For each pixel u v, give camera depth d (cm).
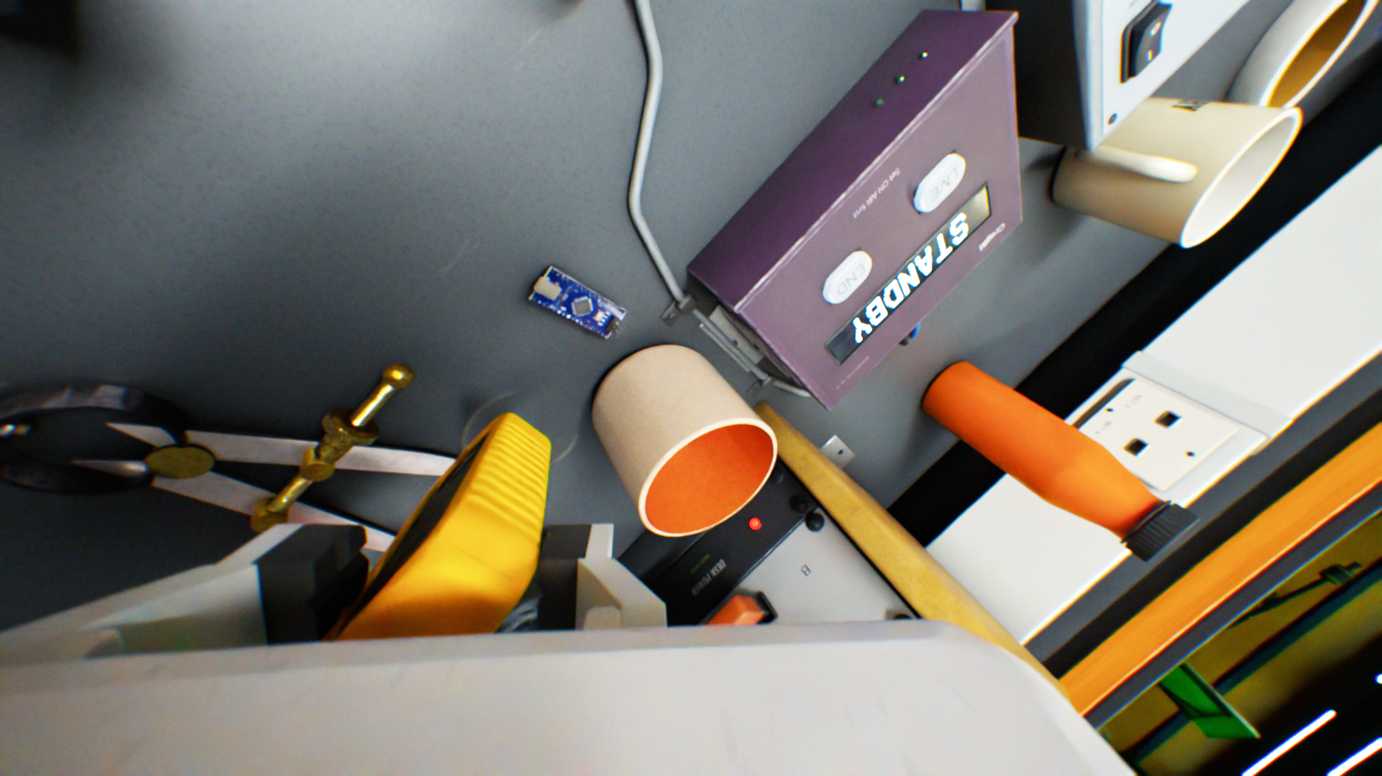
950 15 22.5
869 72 23.9
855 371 30.4
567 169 19.8
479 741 5.1
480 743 5.1
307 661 5.9
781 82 22.2
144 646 7.8
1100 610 49.2
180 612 8.0
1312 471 45.8
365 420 20.1
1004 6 24.5
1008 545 49.7
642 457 22.1
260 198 15.8
